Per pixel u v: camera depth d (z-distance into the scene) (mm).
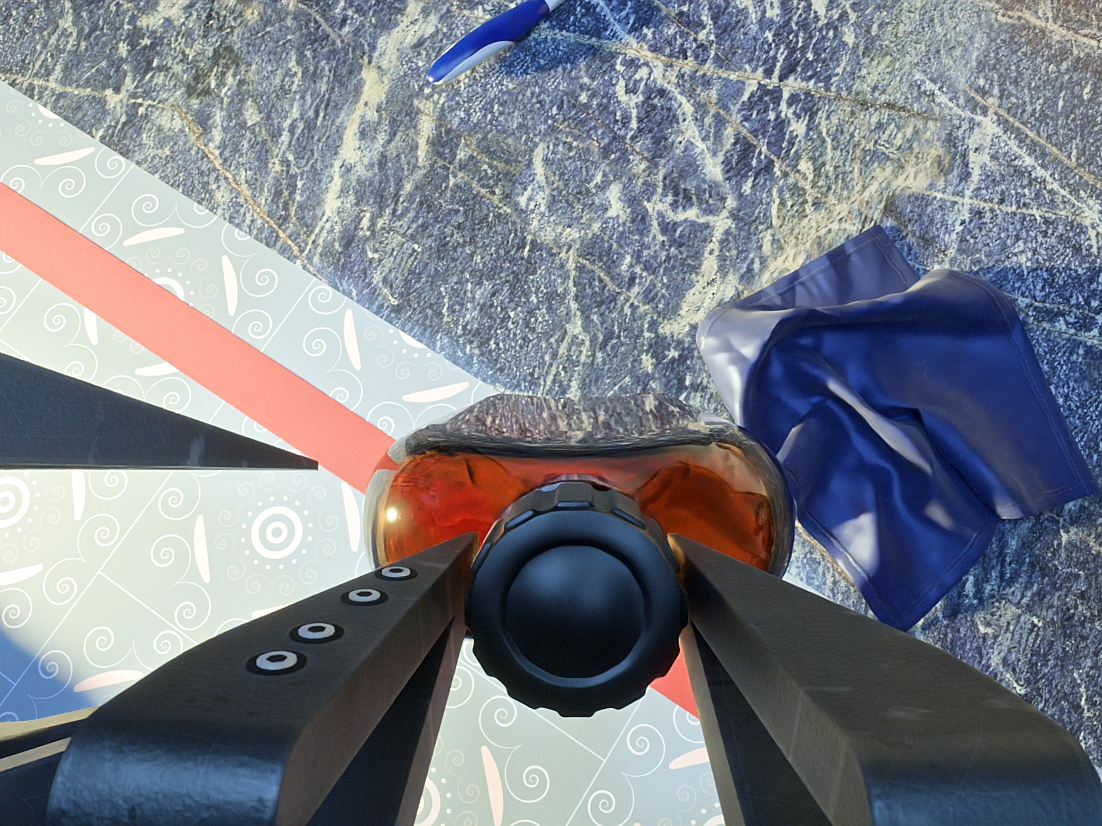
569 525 114
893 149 434
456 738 381
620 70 453
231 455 142
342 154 450
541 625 114
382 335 427
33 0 483
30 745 142
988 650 376
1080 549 384
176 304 436
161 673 80
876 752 68
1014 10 449
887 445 386
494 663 116
